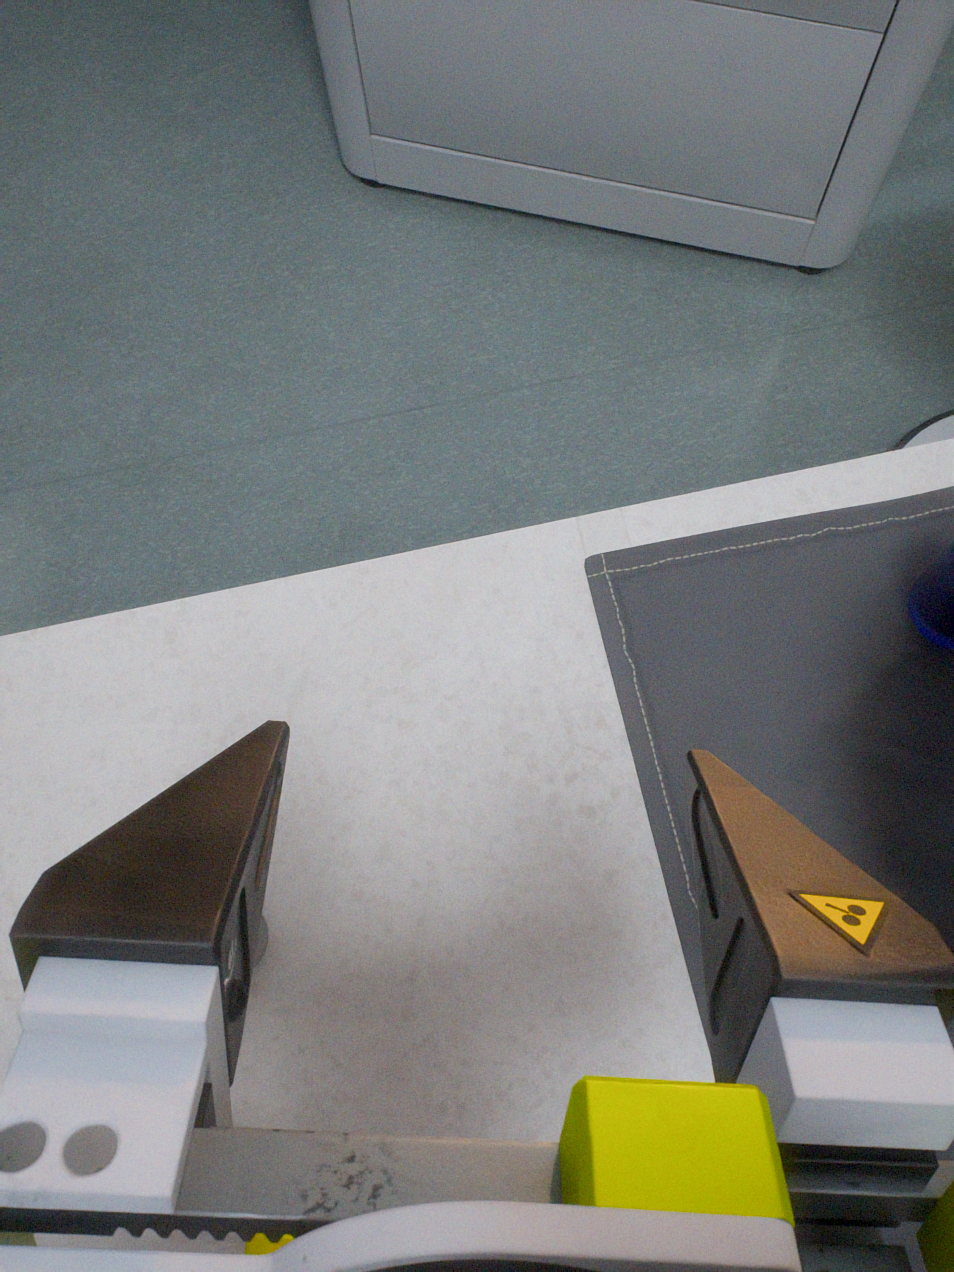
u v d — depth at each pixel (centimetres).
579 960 36.6
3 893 37.9
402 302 151.9
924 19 110.8
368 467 143.6
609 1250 10.8
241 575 139.0
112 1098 12.6
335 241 155.6
